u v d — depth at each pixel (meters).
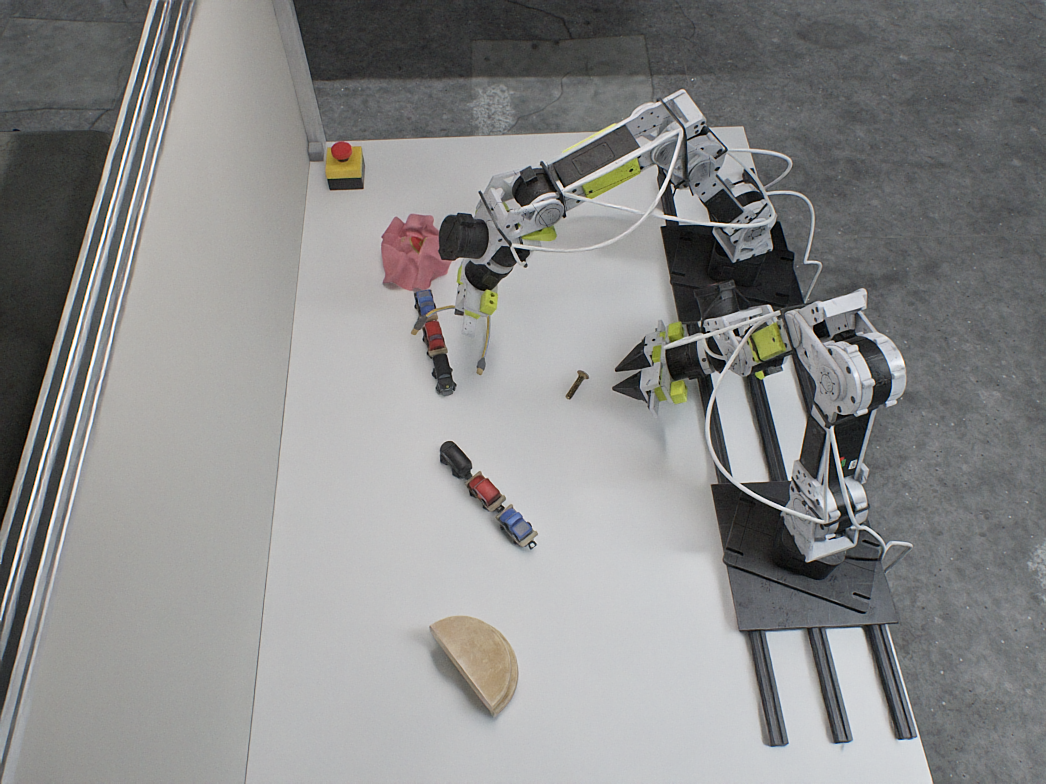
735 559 1.238
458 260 1.591
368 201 1.673
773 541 1.253
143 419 0.839
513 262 1.254
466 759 1.131
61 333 0.687
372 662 1.199
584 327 1.507
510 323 1.513
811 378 1.423
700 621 1.227
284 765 1.128
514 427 1.400
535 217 1.168
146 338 0.855
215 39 1.129
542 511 1.320
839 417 1.016
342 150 1.637
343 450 1.379
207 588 1.005
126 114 0.826
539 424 1.403
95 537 0.727
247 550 1.175
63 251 1.111
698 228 1.595
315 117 1.674
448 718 1.159
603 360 1.469
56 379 0.663
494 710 1.139
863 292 0.982
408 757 1.133
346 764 1.129
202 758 0.963
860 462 1.089
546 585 1.257
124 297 0.736
